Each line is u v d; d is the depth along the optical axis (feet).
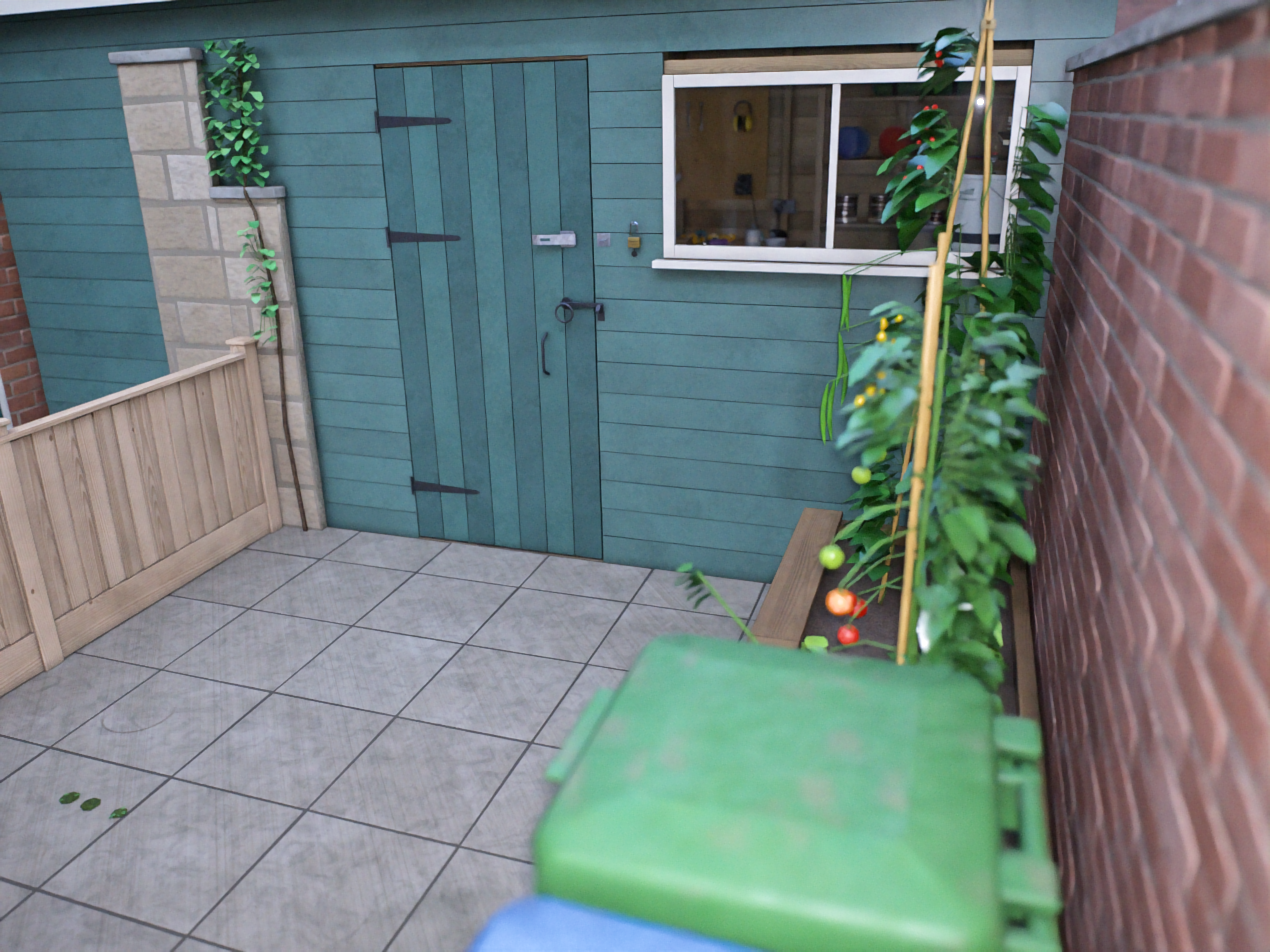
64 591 11.056
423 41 11.678
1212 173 3.763
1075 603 6.367
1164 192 4.672
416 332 13.027
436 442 13.500
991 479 4.815
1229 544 3.106
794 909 3.126
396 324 13.092
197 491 12.934
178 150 13.070
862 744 3.785
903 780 3.576
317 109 12.414
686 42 10.736
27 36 13.459
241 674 10.753
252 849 8.159
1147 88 5.389
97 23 13.033
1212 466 3.386
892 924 3.042
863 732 3.857
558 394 12.660
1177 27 4.213
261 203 12.930
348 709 10.088
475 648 11.196
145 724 9.880
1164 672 3.793
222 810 8.630
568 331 12.325
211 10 12.435
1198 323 3.803
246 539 13.904
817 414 11.662
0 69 13.782
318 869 7.929
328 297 13.284
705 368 11.912
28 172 14.225
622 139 11.319
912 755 3.713
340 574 13.072
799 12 10.276
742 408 11.936
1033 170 7.404
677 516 12.702
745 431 12.022
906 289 10.867
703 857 3.282
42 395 15.854
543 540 13.471
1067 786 5.872
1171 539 3.919
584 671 10.693
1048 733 7.042
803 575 9.236
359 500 14.265
